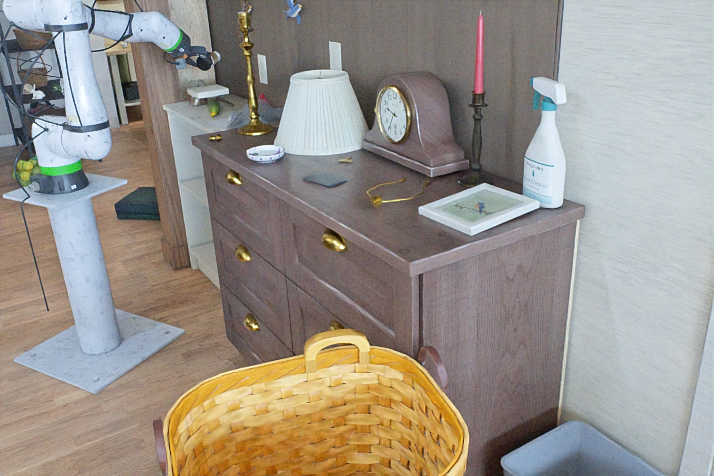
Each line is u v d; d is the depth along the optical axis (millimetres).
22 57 5429
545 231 1423
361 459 1461
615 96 1345
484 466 1581
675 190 1282
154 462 1992
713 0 1133
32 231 3762
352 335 1342
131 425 2155
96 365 2462
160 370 2436
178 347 2574
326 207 1512
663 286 1359
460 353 1402
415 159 1706
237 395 1336
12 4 2043
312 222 1587
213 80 3200
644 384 1463
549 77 1470
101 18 2313
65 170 2257
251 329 2123
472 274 1343
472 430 1510
